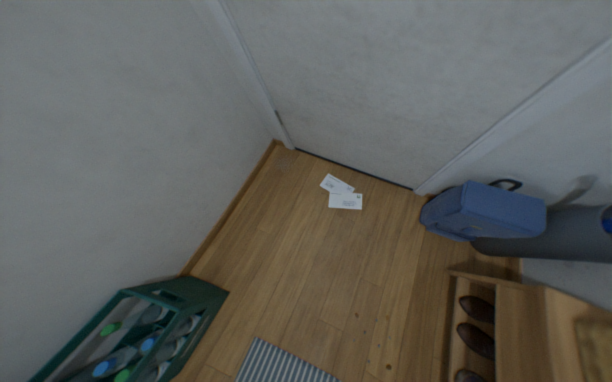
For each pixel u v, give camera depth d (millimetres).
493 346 702
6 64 414
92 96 489
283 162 1154
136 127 563
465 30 391
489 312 739
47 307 582
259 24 545
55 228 523
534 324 512
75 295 614
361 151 898
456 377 695
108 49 490
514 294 575
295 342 829
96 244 595
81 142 498
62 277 574
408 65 475
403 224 1009
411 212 1033
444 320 857
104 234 598
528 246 710
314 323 851
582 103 445
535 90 443
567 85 416
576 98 440
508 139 552
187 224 818
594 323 454
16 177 457
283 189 1088
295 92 713
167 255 797
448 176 802
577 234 584
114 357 654
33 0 420
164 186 677
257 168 1097
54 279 564
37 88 439
